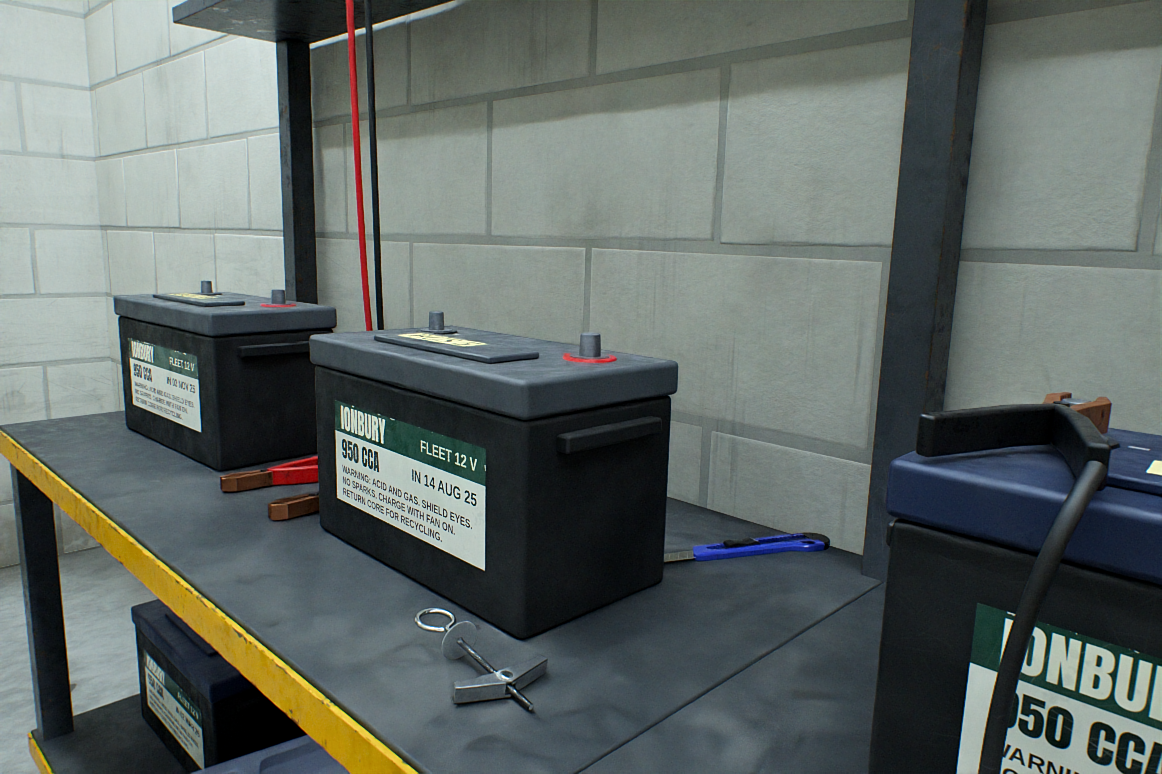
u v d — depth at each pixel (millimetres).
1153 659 334
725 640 640
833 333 836
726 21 884
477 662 597
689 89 927
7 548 2465
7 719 1718
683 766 485
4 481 2434
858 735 520
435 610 632
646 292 1005
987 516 370
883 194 783
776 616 683
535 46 1093
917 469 390
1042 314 698
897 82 762
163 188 2101
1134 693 340
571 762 486
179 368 1090
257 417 1072
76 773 1252
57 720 1336
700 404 965
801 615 686
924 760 407
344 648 612
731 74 886
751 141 877
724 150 905
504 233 1179
